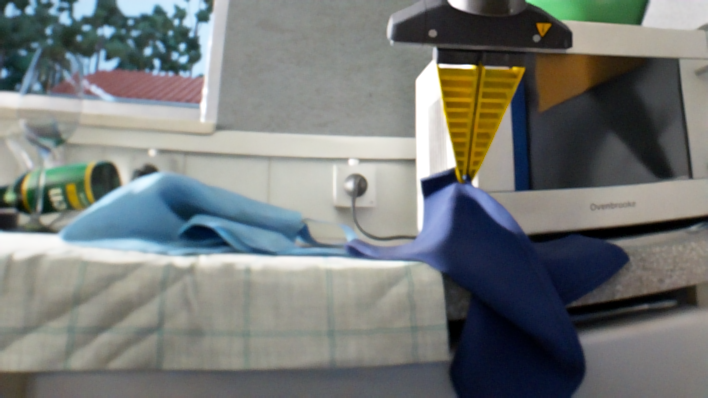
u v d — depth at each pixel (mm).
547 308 396
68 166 586
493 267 409
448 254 405
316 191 934
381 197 974
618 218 651
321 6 1058
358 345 344
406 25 418
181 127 859
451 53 437
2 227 533
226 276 338
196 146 865
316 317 344
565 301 418
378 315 360
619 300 543
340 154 958
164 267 326
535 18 442
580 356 379
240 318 324
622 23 868
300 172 935
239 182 888
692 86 757
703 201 702
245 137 904
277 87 975
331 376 344
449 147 726
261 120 944
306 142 943
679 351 444
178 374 306
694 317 462
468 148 471
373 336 351
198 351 303
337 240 828
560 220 624
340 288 362
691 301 518
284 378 331
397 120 1040
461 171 487
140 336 293
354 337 346
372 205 917
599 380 411
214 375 315
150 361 289
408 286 379
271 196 901
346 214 940
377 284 373
